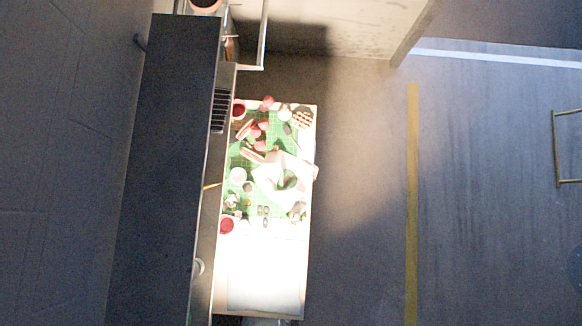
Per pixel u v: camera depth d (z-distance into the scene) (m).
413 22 2.392
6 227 0.599
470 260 2.666
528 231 2.711
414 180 2.776
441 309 2.597
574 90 2.935
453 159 2.811
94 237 0.891
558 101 2.915
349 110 2.878
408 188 2.764
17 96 0.604
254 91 2.899
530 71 2.962
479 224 2.717
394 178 2.777
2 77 0.568
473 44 3.002
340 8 2.299
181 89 1.057
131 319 0.935
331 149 2.815
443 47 2.993
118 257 0.965
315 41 2.752
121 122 0.993
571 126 2.875
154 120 1.039
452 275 2.644
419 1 2.161
